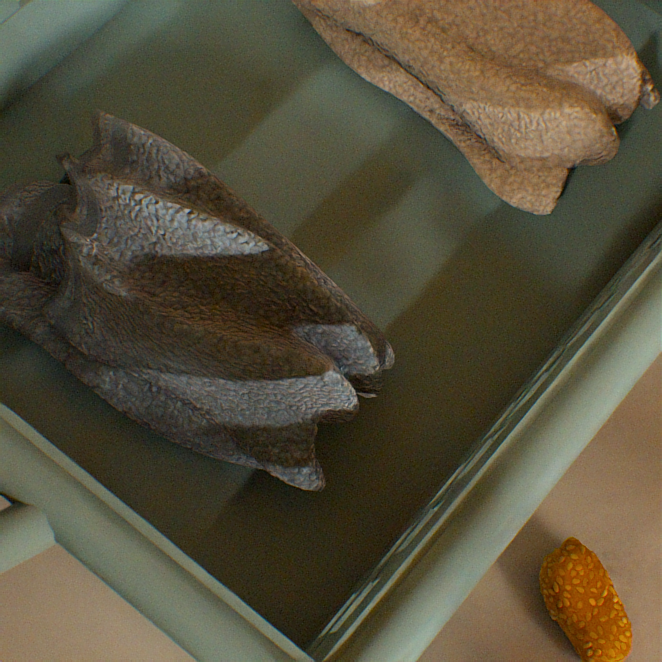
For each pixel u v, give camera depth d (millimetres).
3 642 451
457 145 527
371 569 444
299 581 463
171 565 326
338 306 443
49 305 470
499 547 337
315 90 554
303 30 567
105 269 445
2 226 497
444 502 372
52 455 338
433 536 336
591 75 506
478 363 505
